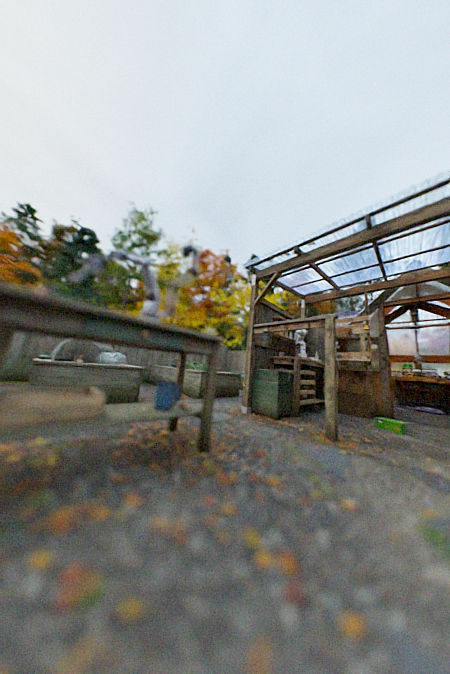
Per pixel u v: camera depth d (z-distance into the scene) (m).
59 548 0.552
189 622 0.420
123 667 0.349
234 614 0.436
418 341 4.975
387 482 1.077
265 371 2.504
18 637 0.374
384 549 0.647
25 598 0.431
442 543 0.684
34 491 0.757
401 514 0.827
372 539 0.683
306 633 0.418
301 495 0.895
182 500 0.790
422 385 4.227
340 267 2.959
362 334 3.256
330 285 3.691
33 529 0.596
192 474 0.990
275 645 0.396
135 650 0.371
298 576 0.531
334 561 0.589
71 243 12.837
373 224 1.979
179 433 1.539
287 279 3.426
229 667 0.362
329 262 2.800
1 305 0.678
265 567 0.552
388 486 1.043
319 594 0.493
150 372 4.961
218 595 0.475
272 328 2.469
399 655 0.391
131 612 0.420
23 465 0.923
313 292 4.081
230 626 0.420
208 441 1.288
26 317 0.721
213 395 1.348
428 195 1.601
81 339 1.122
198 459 1.150
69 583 0.470
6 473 0.852
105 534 0.610
